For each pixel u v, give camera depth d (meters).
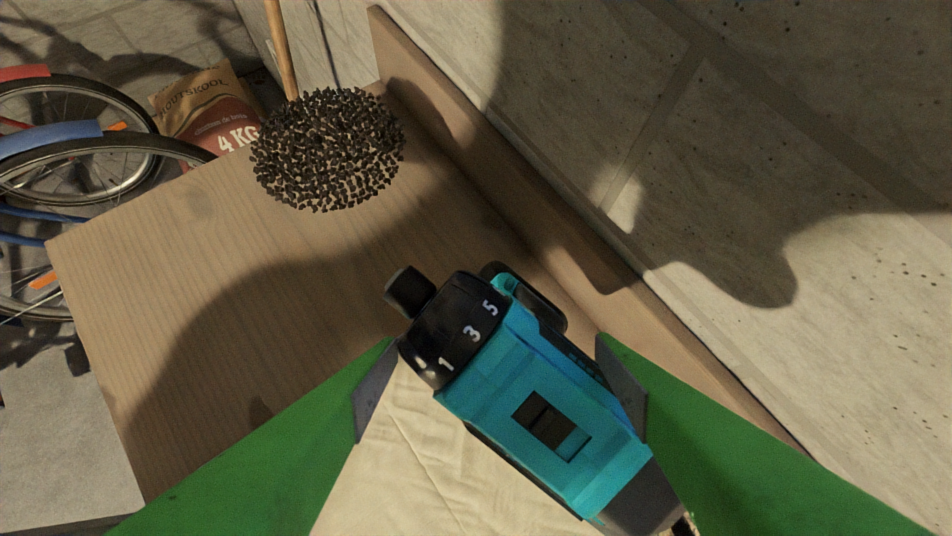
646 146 0.345
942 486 0.291
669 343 0.429
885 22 0.191
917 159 0.208
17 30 1.332
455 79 0.542
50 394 1.324
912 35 0.186
